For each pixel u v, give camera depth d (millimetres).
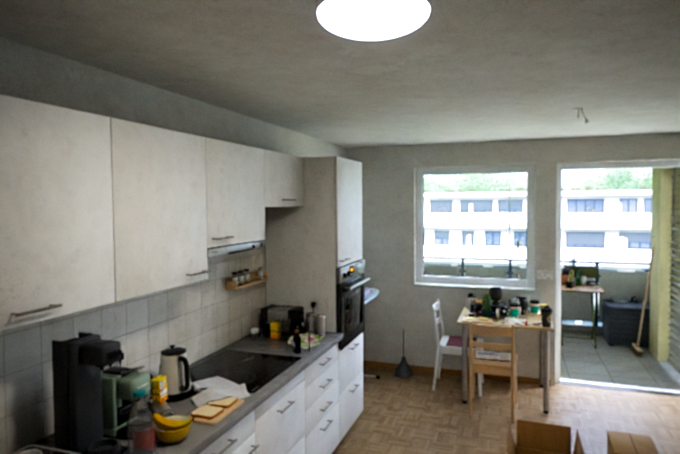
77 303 1728
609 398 4597
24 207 1541
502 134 4511
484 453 3607
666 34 1836
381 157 5395
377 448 3688
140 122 2474
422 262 5376
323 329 3418
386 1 1370
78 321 2125
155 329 2578
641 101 3071
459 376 5191
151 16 1614
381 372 5329
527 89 2707
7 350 1831
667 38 1882
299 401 2899
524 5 1548
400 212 5351
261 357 2962
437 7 1556
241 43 1889
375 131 4249
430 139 4824
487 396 4656
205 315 2992
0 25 1692
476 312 4594
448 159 5161
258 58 2086
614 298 6423
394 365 5432
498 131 4316
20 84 1879
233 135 3288
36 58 1941
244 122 3420
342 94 2789
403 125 3931
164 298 2642
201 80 2451
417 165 5270
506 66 2242
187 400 2338
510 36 1836
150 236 2070
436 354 4786
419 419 4173
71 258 1704
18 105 1521
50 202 1626
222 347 3169
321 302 3557
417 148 5262
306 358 2950
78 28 1722
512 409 4094
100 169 1820
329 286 3539
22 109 1534
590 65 2242
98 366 1802
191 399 2349
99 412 1890
